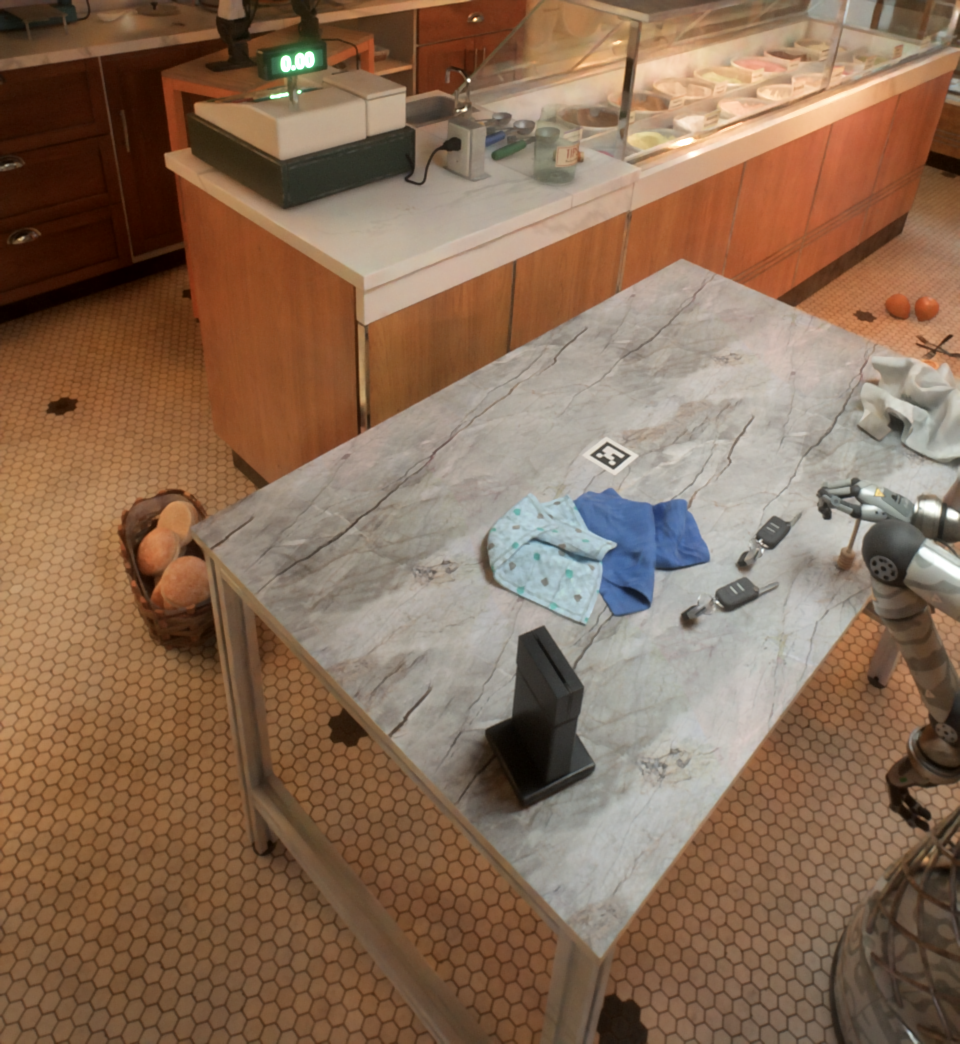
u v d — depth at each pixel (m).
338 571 1.182
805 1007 1.453
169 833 1.623
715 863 1.641
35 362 2.839
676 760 0.982
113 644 1.959
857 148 3.293
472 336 1.983
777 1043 1.409
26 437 2.528
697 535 1.281
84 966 1.437
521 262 2.012
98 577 2.116
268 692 1.883
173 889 1.543
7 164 2.743
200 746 1.770
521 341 2.136
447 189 2.003
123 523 2.114
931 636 0.995
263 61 1.720
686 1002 1.448
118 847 1.596
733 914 1.568
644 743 0.997
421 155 2.173
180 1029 1.374
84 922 1.491
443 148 2.005
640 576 1.185
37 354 2.877
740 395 1.593
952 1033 1.286
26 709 1.814
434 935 1.508
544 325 2.183
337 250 1.714
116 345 2.950
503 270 1.973
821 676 2.009
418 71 3.865
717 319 1.820
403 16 3.800
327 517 1.266
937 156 4.928
